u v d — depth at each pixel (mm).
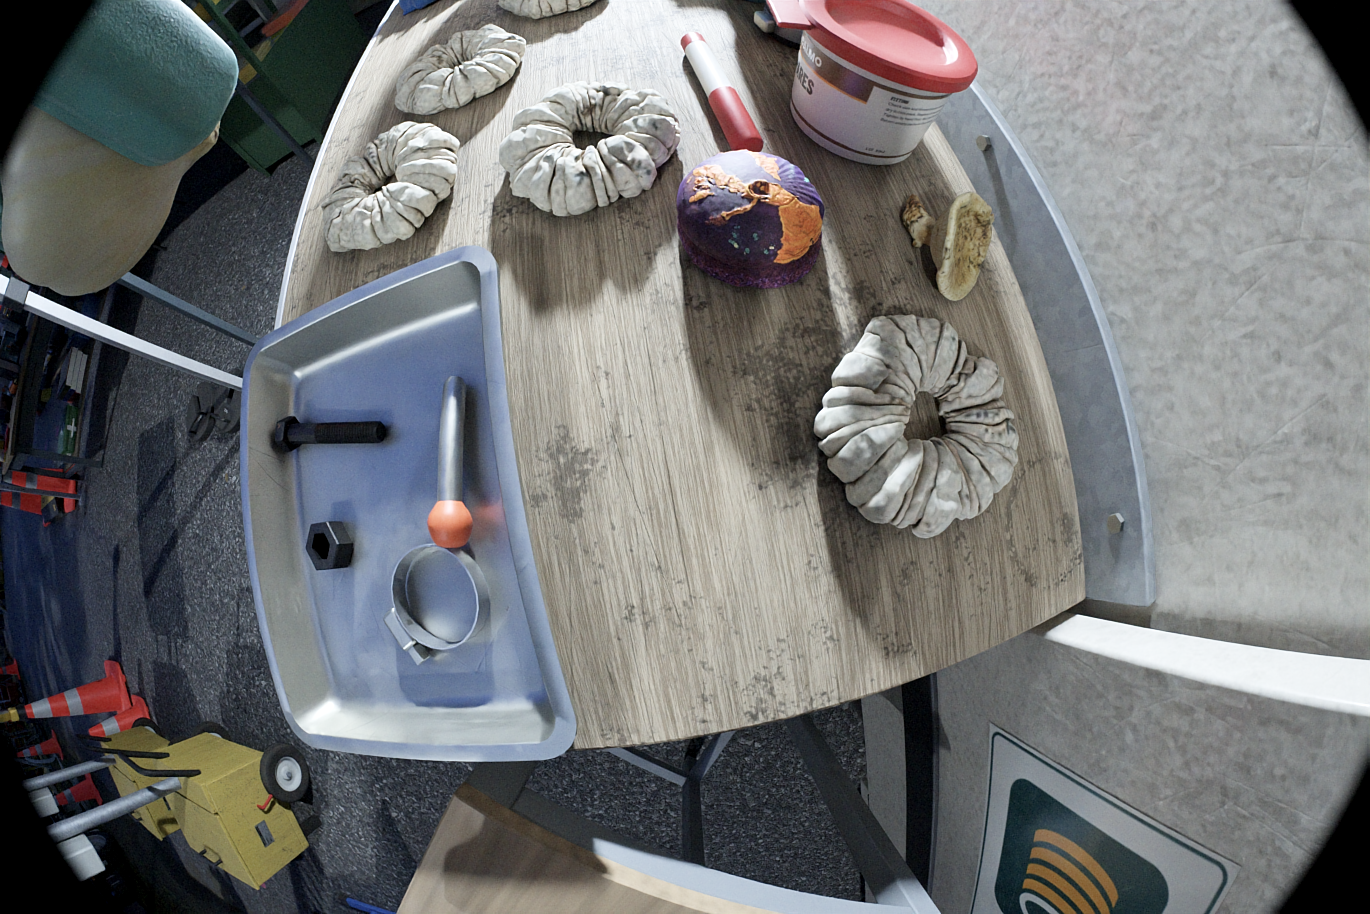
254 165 1131
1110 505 176
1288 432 64
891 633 192
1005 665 232
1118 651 137
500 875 160
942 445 185
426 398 201
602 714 185
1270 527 74
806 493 201
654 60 242
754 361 209
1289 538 62
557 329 210
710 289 214
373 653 182
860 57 149
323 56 1059
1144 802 90
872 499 183
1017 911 150
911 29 162
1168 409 136
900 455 184
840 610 193
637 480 200
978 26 162
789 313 213
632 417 204
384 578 188
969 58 150
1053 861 138
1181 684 92
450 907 152
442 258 178
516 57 228
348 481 194
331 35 1052
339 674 179
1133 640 136
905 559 197
